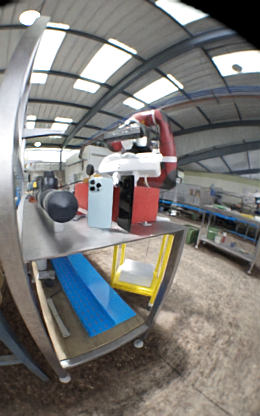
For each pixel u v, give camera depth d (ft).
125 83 9.932
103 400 1.293
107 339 1.920
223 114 10.911
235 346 1.579
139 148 1.242
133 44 4.222
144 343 2.538
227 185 18.645
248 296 3.026
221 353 1.620
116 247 3.364
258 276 3.909
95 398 1.337
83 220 1.621
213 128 15.027
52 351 1.133
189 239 8.152
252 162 16.414
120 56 6.346
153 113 1.821
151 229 1.381
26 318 0.855
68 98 14.981
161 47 3.714
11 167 0.551
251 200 9.540
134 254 6.977
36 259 0.767
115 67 8.319
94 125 25.236
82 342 1.852
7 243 0.657
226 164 21.584
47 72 8.277
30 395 1.200
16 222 0.674
